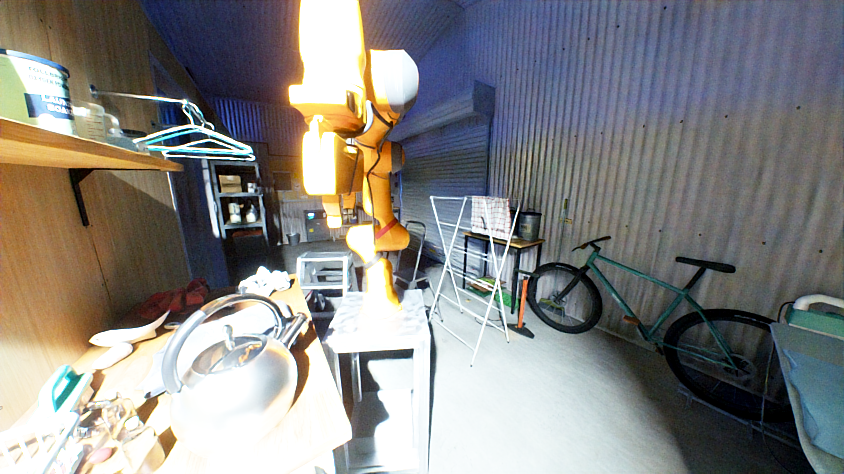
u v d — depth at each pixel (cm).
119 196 84.9
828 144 110.2
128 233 88.1
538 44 236.8
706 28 141.9
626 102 184.8
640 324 164.0
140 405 45.4
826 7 101.7
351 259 214.3
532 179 261.4
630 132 185.4
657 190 175.9
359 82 30.7
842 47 100.2
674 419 128.4
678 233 167.5
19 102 34.0
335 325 88.7
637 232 189.5
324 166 25.3
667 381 156.0
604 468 106.1
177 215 139.9
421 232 460.9
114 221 80.4
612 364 173.9
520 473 105.6
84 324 61.0
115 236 80.0
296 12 288.1
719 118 143.4
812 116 113.2
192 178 229.9
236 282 291.1
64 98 39.4
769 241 132.2
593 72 200.0
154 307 75.7
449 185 376.7
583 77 207.4
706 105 147.5
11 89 33.1
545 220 254.7
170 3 248.8
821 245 116.1
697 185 157.3
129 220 89.8
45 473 26.9
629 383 155.7
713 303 156.2
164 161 69.4
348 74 29.3
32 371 44.6
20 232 46.3
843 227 108.5
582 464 108.4
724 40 136.7
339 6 27.1
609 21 184.7
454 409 139.0
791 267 126.0
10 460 30.4
